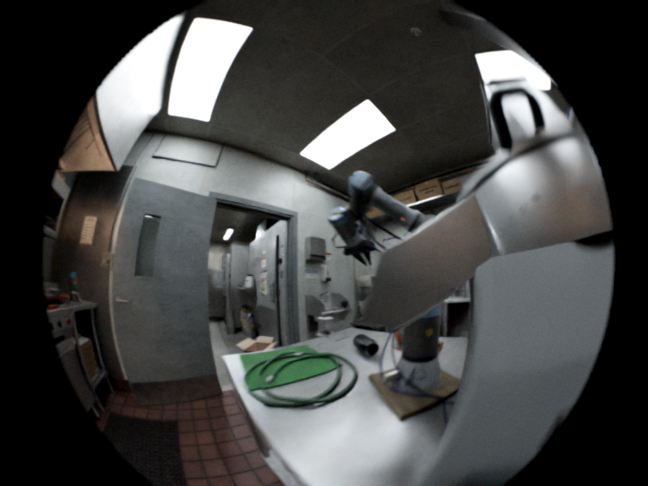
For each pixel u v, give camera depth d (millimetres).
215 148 1389
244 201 1641
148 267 879
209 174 1363
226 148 1495
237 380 337
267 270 2763
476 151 1387
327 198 2613
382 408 241
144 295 726
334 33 375
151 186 776
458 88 622
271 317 2537
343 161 2103
